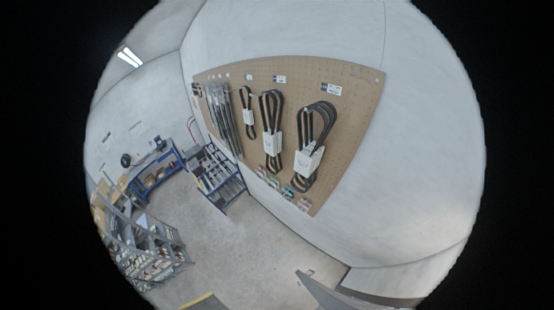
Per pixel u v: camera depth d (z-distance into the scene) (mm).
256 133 759
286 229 1767
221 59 586
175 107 1950
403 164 274
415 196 264
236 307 644
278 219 1850
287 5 182
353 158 415
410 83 151
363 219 532
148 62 740
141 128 1353
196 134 2792
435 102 113
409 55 104
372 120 295
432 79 87
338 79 284
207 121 1579
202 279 898
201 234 1517
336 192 579
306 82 357
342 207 607
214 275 1025
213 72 714
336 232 816
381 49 153
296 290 991
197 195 2085
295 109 457
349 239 744
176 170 2514
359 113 301
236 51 468
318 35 233
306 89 374
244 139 939
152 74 1015
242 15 280
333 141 422
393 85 193
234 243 1519
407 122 213
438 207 170
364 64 216
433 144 164
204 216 1783
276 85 444
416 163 233
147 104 1275
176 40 726
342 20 154
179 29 469
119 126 739
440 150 145
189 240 1368
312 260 1367
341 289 810
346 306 71
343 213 628
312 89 360
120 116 689
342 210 620
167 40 544
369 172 391
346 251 913
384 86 215
